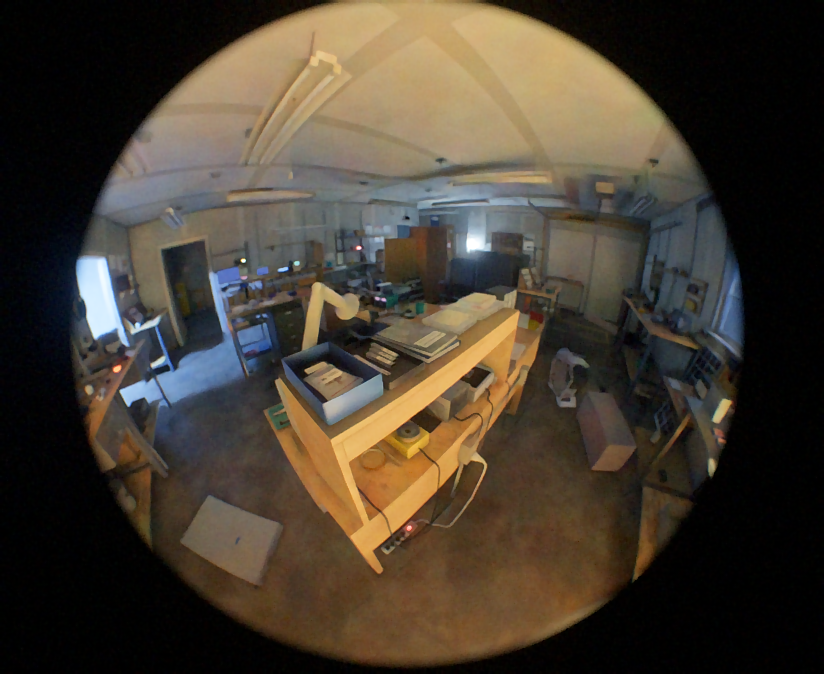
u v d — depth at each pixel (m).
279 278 4.344
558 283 5.024
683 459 0.827
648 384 1.765
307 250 4.986
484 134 1.588
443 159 2.371
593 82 0.523
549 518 0.978
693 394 0.836
